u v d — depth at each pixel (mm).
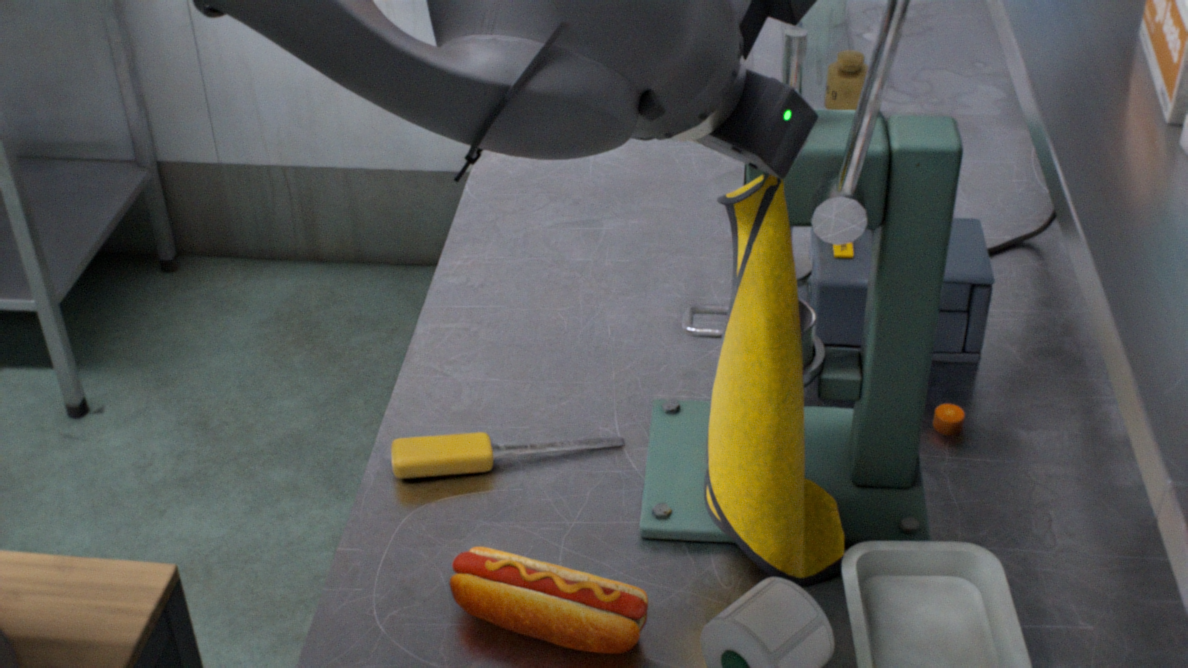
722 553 1120
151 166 2996
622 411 1269
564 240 1510
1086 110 771
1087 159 726
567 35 642
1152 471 540
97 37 2908
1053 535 1131
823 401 1277
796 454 1026
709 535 1123
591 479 1195
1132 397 571
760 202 951
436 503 1173
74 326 2979
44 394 2788
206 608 2311
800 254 1081
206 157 3049
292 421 2706
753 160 811
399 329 2952
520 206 1571
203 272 3144
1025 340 1349
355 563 1117
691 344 1352
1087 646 1036
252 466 2600
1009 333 1359
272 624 2280
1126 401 579
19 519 2493
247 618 2291
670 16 667
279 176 3055
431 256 3136
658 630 1054
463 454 1188
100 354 2895
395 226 3100
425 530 1147
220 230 3151
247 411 2734
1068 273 1443
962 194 1578
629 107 670
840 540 1105
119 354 2894
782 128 796
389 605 1079
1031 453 1214
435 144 2976
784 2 805
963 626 1048
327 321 2980
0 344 2929
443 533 1143
